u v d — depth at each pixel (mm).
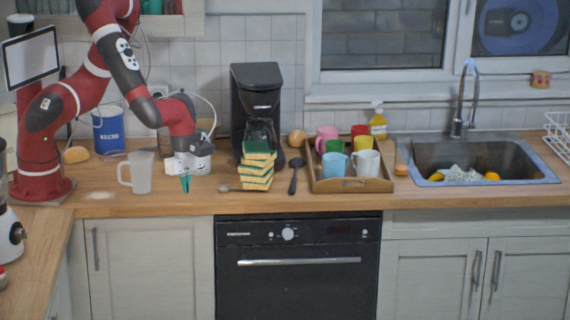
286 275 3186
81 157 3298
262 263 3086
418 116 3604
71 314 3130
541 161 3365
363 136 3307
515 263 3269
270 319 3260
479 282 3282
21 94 2878
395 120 3603
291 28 3403
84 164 3294
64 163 3300
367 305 3270
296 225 3098
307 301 3240
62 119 2888
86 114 3480
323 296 3237
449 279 3276
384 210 3121
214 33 3385
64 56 3375
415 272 3251
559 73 3723
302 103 3537
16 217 2653
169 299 3209
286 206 3036
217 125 3438
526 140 3563
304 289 3218
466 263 3243
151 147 3399
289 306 3243
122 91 2641
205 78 3458
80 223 3040
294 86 3503
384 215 3129
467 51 3623
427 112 3600
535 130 3663
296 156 3389
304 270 3183
